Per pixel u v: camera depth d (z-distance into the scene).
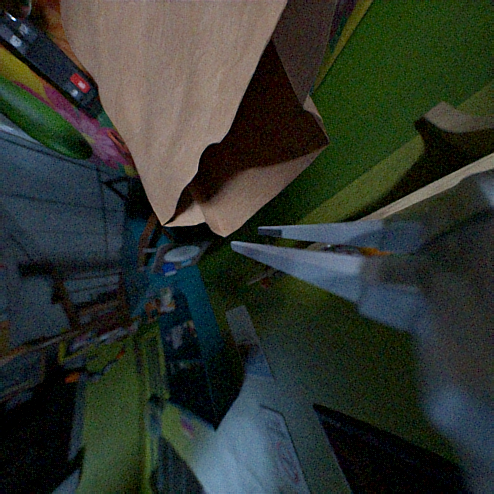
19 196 1.161
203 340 1.200
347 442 0.526
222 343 1.285
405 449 0.442
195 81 0.154
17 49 0.295
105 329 2.740
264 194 0.289
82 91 0.331
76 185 1.167
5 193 1.134
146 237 0.732
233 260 1.060
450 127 0.418
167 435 2.644
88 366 4.322
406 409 0.560
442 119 0.429
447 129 0.420
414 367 0.524
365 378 0.609
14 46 0.293
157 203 0.221
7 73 0.324
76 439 3.929
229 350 1.245
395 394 0.567
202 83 0.148
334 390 0.693
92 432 4.076
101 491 3.974
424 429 0.547
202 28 0.148
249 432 1.160
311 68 0.152
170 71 0.182
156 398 3.446
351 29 0.460
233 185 0.333
